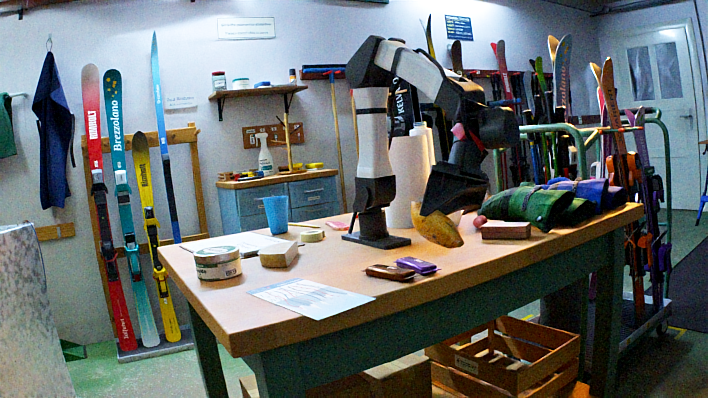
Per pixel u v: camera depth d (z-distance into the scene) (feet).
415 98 10.513
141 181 8.308
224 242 4.117
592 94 15.813
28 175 7.448
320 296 2.389
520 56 13.729
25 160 7.407
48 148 7.328
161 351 7.552
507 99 12.870
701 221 11.961
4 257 4.615
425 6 11.877
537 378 3.880
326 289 2.502
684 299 6.919
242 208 8.309
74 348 7.752
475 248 3.041
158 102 8.539
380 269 2.637
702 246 9.575
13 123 7.246
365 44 3.215
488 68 13.020
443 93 2.853
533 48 14.057
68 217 7.880
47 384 4.942
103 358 7.367
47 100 7.346
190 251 3.855
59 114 7.637
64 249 7.836
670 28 13.263
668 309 5.735
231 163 9.523
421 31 11.817
